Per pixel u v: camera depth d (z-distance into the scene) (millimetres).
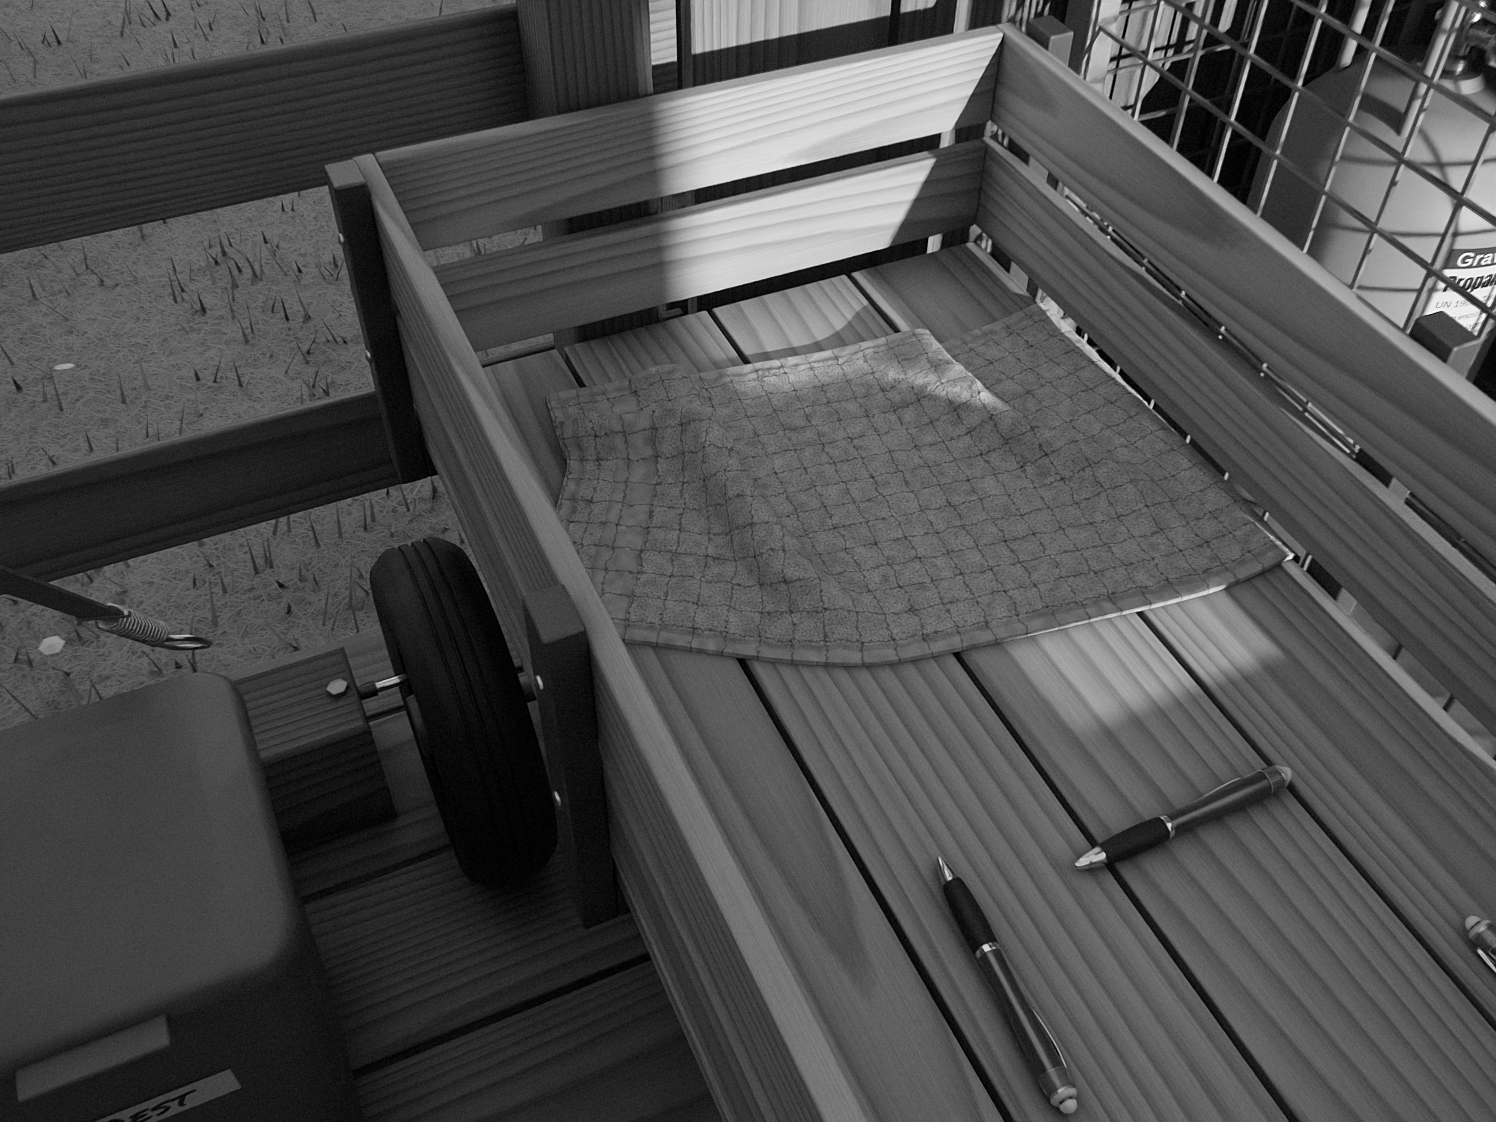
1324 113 1093
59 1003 668
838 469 939
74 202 889
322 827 1086
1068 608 854
